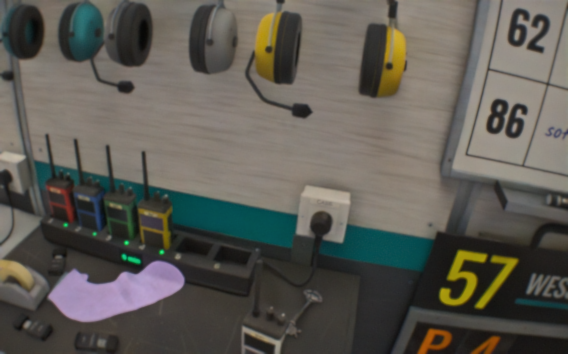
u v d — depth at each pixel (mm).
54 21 687
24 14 580
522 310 716
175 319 653
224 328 649
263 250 822
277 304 709
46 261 728
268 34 510
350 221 749
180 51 668
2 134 848
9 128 834
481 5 515
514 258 668
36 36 644
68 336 583
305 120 679
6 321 580
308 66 637
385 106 639
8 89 784
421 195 695
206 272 704
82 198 731
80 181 734
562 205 579
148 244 744
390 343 875
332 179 718
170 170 782
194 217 822
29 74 754
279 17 513
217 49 537
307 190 709
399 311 825
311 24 605
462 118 596
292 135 696
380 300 821
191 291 716
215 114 708
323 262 805
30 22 618
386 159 680
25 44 602
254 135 711
